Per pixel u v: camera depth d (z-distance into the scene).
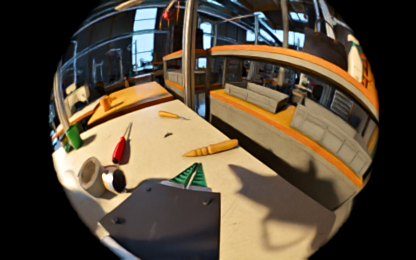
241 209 0.142
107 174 0.094
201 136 0.324
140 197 0.055
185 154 0.244
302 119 0.338
